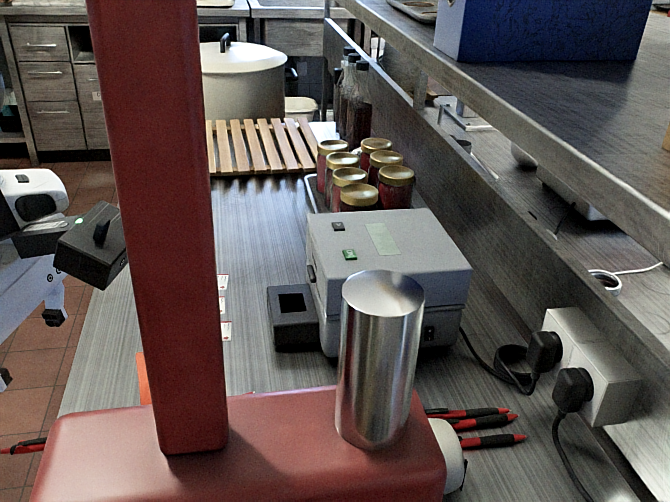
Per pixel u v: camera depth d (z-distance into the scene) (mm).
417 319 189
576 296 737
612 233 1171
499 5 538
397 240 825
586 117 423
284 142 1476
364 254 789
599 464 680
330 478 203
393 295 192
